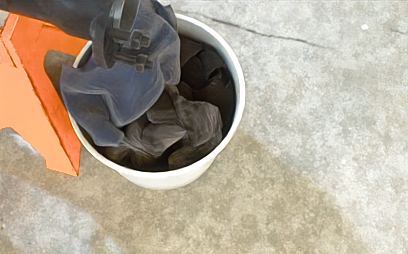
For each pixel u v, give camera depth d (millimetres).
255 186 1219
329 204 1211
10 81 1119
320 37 1290
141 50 1056
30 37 1082
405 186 1219
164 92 1054
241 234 1198
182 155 1066
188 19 1112
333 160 1231
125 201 1213
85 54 1102
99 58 891
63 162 1210
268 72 1273
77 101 1049
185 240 1196
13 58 1070
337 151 1235
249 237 1197
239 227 1201
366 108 1255
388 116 1251
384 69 1274
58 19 894
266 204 1211
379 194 1215
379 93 1262
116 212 1208
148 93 1025
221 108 1101
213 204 1211
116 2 873
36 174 1226
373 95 1261
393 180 1222
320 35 1291
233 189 1218
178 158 1067
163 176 1048
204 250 1191
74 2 877
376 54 1281
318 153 1234
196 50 1117
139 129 1052
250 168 1228
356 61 1278
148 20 1040
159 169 1108
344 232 1199
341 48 1284
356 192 1216
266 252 1190
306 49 1284
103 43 867
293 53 1282
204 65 1112
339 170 1226
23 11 908
